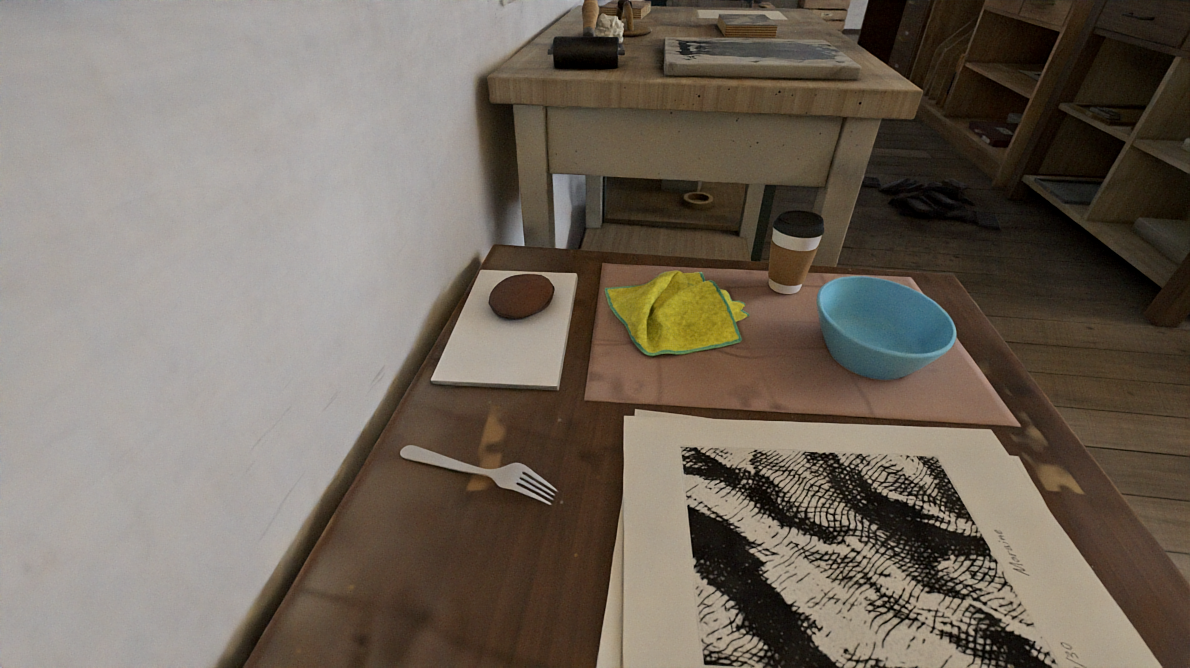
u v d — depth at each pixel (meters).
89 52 0.278
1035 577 0.437
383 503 0.497
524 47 1.086
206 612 0.386
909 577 0.437
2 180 0.246
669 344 0.662
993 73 2.806
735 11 1.401
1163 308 1.730
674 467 0.525
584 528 0.476
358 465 0.577
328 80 0.473
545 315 0.718
